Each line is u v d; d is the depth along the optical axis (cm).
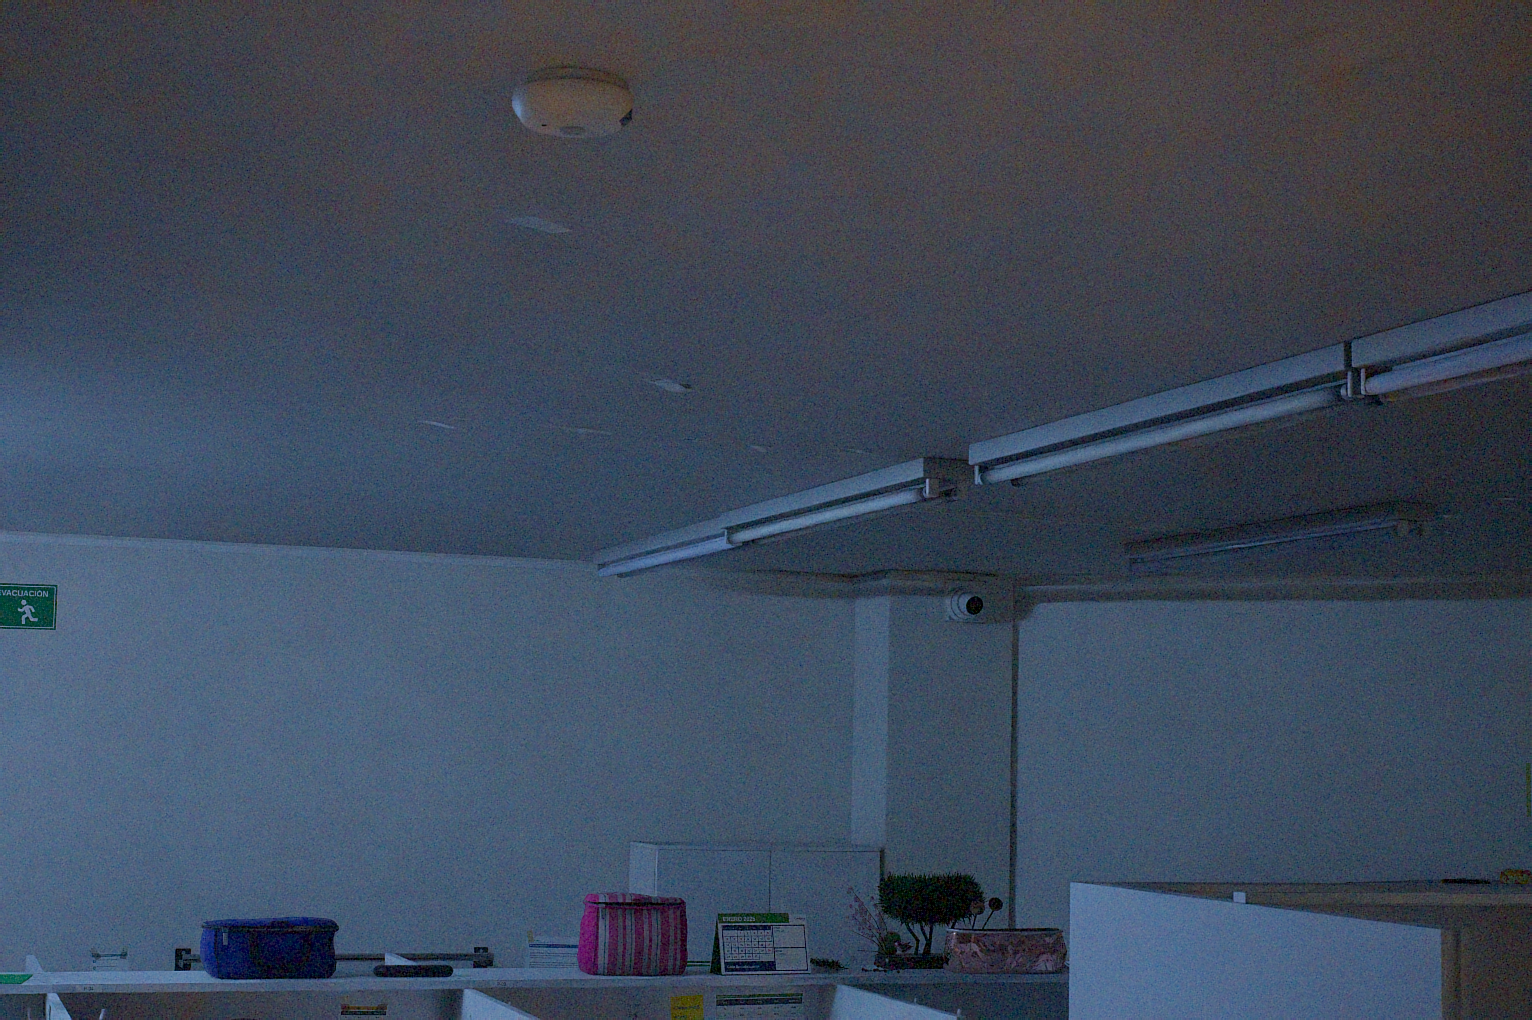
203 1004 485.1
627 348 345.0
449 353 353.0
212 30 195.9
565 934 716.2
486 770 712.6
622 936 509.9
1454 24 186.6
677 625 737.6
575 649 725.6
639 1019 515.8
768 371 362.6
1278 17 185.9
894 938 547.3
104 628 678.3
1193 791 720.8
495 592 718.6
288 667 695.2
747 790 740.4
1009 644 745.2
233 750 687.6
